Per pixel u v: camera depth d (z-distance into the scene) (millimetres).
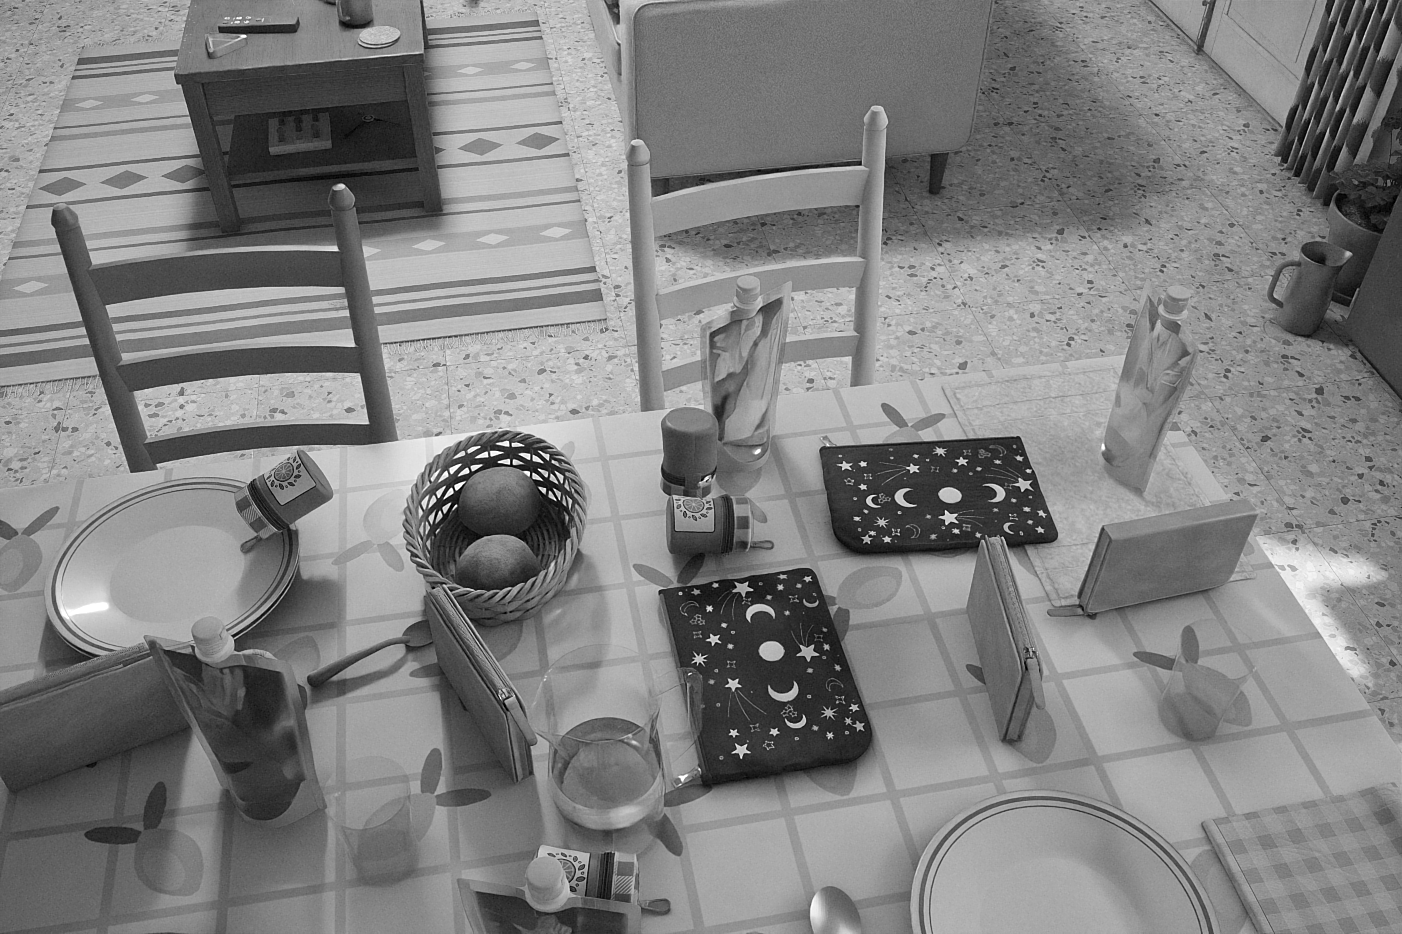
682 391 2795
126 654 1166
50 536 1431
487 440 1455
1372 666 2265
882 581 1394
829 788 1206
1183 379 1372
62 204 1549
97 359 1659
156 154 3493
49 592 1333
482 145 3535
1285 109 3616
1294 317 2932
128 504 1429
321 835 1166
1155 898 1113
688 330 2951
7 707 1128
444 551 1412
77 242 1569
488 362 2861
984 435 1562
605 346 2906
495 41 3997
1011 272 3128
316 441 1797
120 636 1300
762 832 1172
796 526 1452
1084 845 1151
